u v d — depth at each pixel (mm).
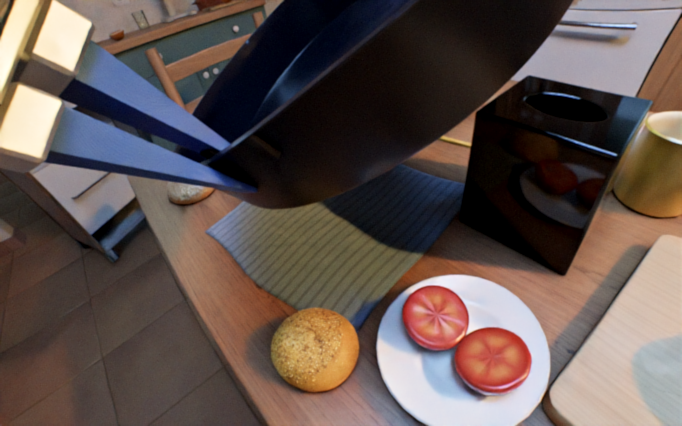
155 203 492
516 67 125
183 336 1165
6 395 1072
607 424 183
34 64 83
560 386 204
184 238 416
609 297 267
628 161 327
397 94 116
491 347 225
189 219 446
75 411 990
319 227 392
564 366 232
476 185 316
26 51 79
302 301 317
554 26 125
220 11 1555
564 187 244
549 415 206
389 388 229
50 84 93
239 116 340
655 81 1139
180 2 1791
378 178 446
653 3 1038
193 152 261
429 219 374
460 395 221
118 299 1346
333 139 129
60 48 84
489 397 215
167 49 1495
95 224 1389
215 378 1028
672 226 312
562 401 197
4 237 1708
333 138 128
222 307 326
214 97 325
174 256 393
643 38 1104
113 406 990
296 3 355
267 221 414
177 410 957
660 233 307
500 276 305
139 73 1459
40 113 81
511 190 287
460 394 222
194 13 1619
